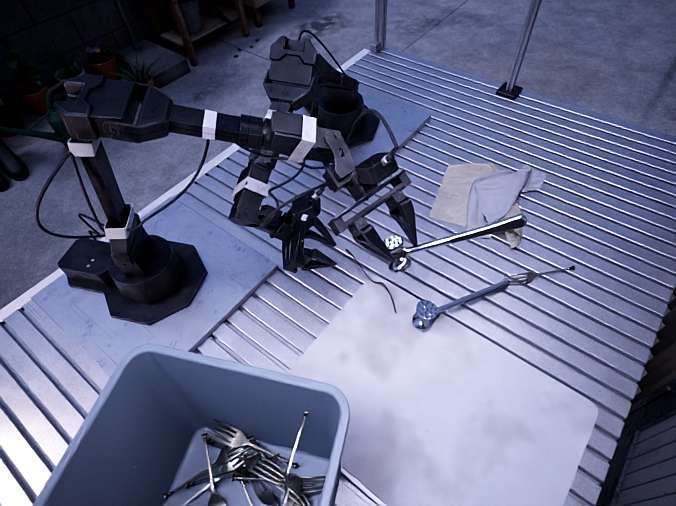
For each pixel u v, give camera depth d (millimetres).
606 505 1157
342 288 888
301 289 891
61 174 2280
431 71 1388
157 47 2865
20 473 712
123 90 582
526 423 704
